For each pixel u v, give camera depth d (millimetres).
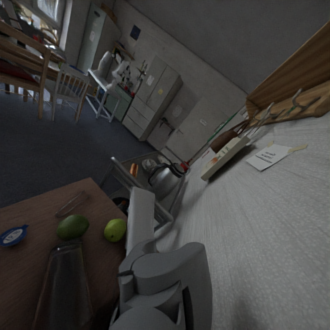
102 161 1759
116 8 2977
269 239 194
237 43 1602
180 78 2542
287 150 323
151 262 120
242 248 219
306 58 393
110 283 283
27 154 1156
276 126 493
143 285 97
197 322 106
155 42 2829
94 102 3303
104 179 651
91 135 2064
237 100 2501
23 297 203
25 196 919
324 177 198
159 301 89
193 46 2401
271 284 153
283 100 622
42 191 1013
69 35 2772
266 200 256
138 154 2679
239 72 2055
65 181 1199
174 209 797
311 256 143
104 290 268
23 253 236
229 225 288
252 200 289
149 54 2951
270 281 156
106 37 2892
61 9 2542
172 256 127
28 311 197
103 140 2189
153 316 75
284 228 189
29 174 1044
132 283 98
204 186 656
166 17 2249
